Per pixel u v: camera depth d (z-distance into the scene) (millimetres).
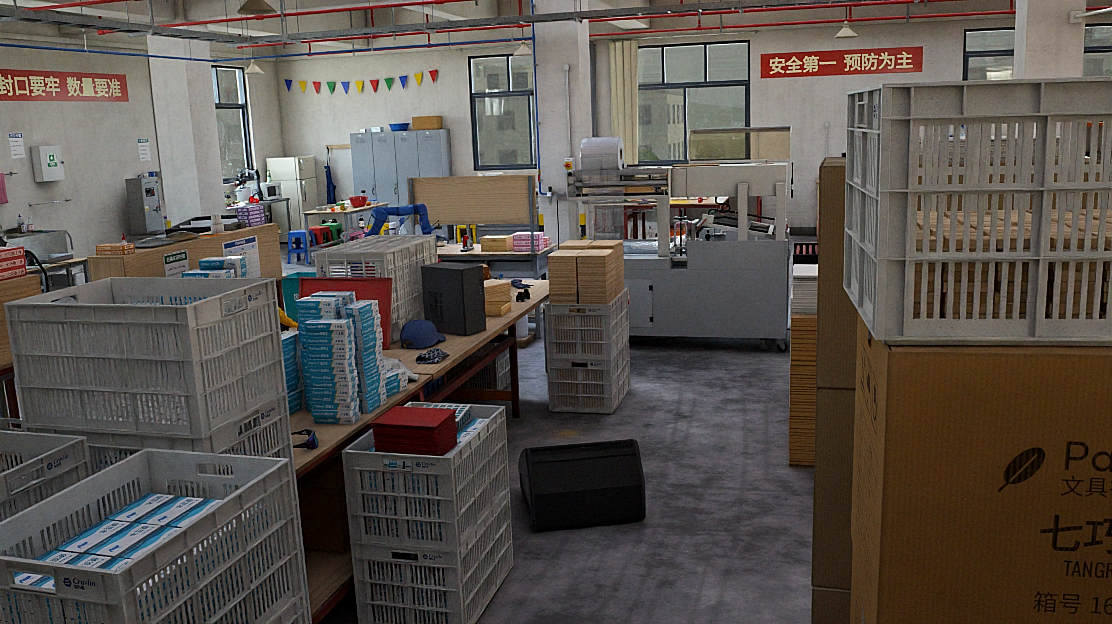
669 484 4693
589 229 10057
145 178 12105
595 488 4188
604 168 7230
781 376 6543
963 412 1246
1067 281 1228
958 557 1288
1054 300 1234
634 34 14066
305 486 3619
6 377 4854
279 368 2758
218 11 10463
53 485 2329
